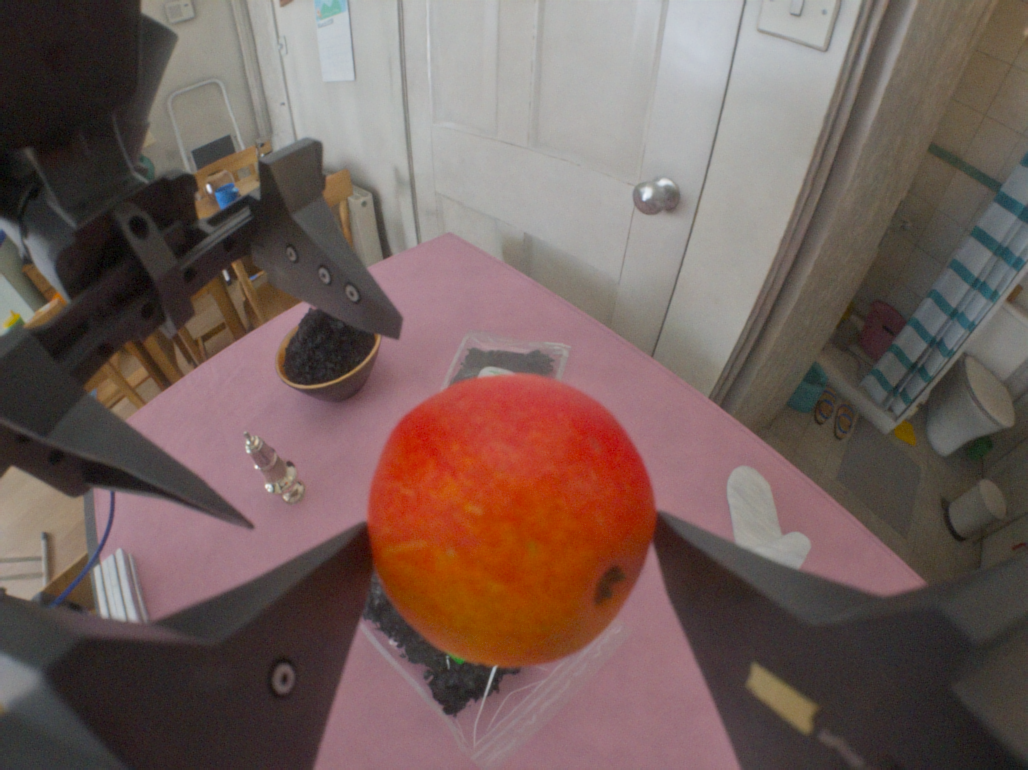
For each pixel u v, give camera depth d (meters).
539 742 0.297
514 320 0.657
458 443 0.078
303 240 0.116
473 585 0.068
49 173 0.054
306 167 0.113
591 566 0.072
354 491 0.456
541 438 0.077
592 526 0.073
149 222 0.079
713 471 0.497
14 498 0.979
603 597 0.083
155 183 0.081
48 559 0.869
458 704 0.289
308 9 0.831
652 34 0.399
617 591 0.087
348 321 0.132
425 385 0.564
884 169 0.492
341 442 0.497
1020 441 1.114
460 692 0.291
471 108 0.714
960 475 1.394
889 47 0.254
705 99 0.413
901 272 1.651
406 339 0.620
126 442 0.064
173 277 0.091
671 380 0.593
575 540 0.071
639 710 0.318
